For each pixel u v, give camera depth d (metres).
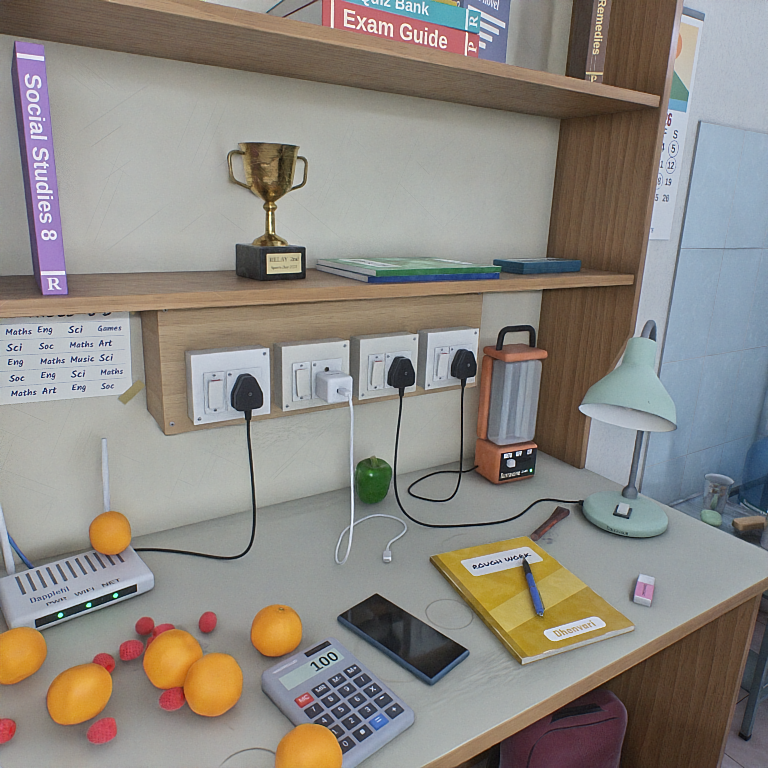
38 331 0.816
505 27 0.959
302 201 0.970
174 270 0.892
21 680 0.667
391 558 0.927
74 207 0.804
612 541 0.999
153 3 0.607
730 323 1.763
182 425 0.833
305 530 0.997
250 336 0.853
